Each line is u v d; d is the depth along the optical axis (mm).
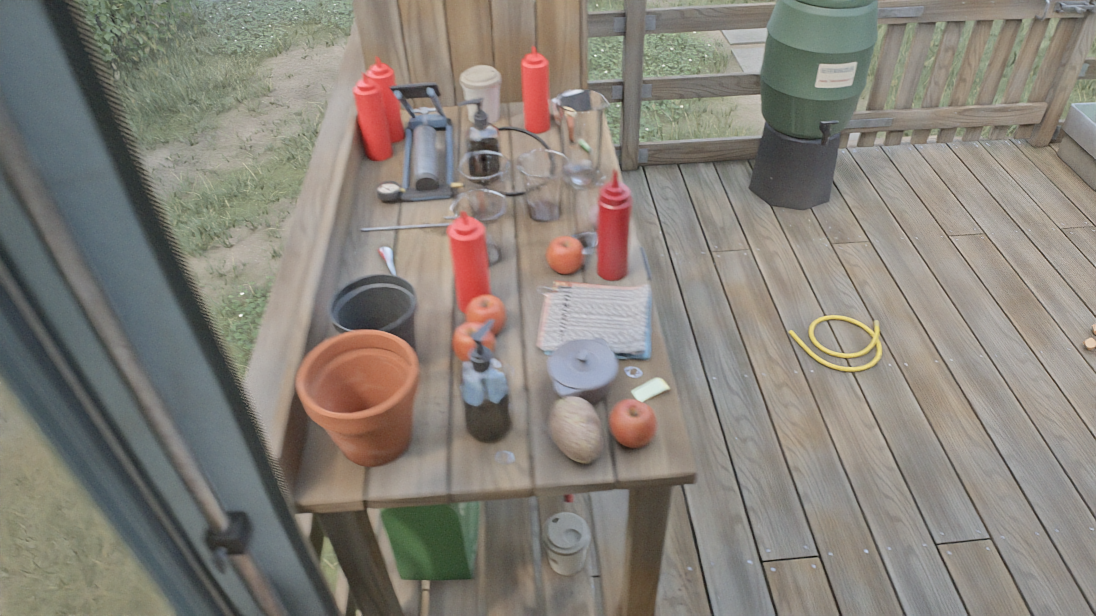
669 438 1072
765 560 1853
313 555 864
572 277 1337
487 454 1062
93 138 512
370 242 1430
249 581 844
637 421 1026
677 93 2962
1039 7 2791
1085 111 3046
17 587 2357
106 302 579
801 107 2630
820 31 2450
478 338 975
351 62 1926
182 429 717
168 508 738
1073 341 2359
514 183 1563
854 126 3082
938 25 5411
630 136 3048
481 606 1789
